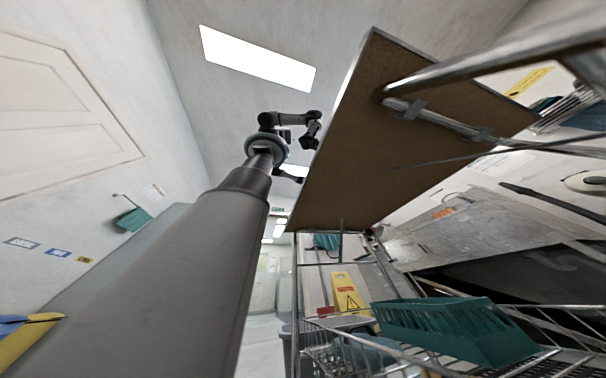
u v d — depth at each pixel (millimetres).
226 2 1140
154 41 1225
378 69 223
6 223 690
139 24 1091
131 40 1059
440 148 368
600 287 806
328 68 1530
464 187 1463
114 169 1093
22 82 667
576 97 890
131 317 90
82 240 990
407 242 1316
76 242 960
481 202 927
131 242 1294
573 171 938
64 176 852
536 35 72
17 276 750
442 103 275
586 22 60
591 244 823
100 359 75
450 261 1025
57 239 870
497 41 87
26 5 640
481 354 209
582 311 839
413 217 1923
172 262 123
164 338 88
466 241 963
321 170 395
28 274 785
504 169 1224
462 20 1331
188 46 1314
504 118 313
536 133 1076
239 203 218
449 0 1229
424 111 260
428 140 344
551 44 69
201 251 138
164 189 1643
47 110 753
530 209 947
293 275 495
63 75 779
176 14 1165
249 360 929
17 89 658
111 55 962
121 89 1053
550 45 69
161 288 106
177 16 1174
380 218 708
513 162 1184
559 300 908
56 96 771
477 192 1350
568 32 64
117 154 1107
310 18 1243
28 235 761
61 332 89
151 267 119
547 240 687
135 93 1152
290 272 4731
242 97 1678
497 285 1152
